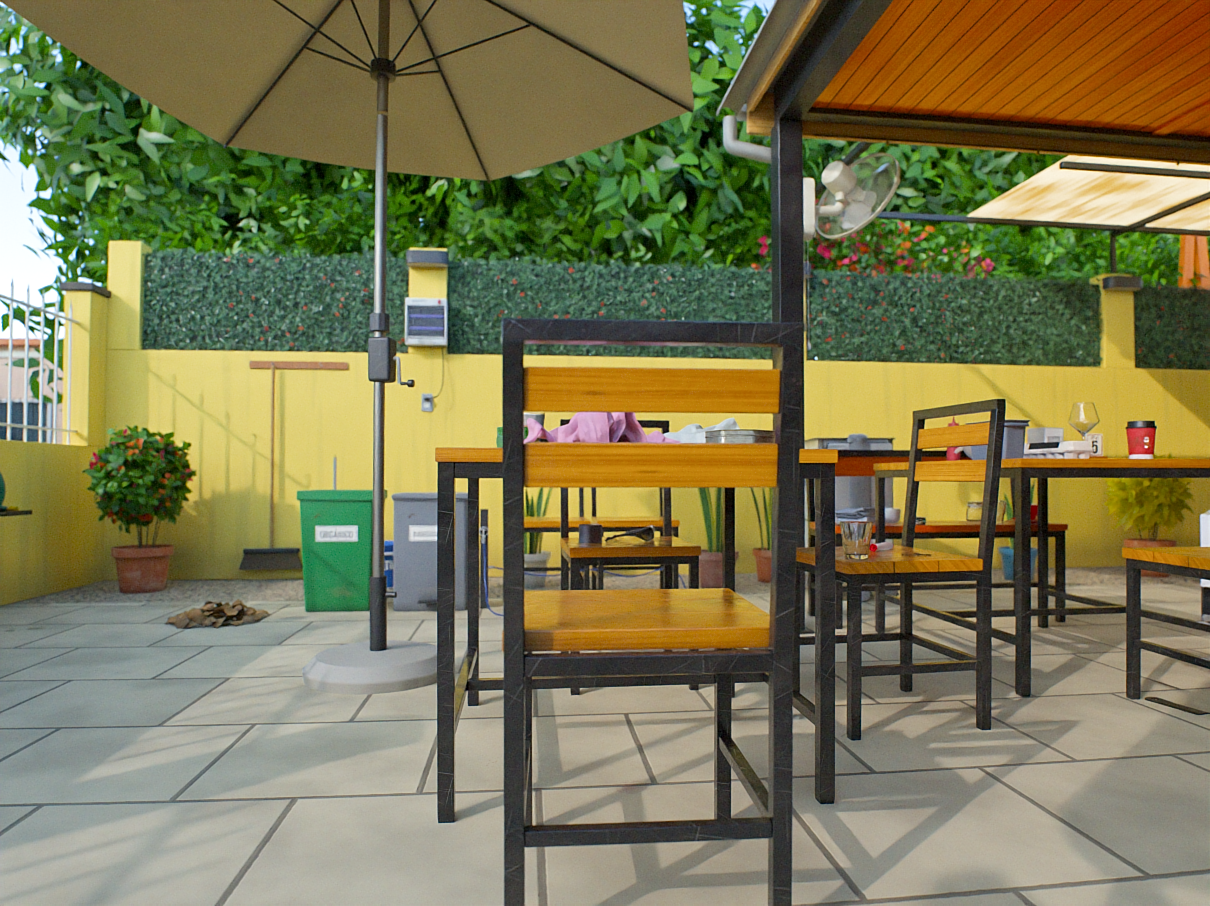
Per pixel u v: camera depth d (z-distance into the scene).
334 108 3.215
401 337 5.072
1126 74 2.990
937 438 2.267
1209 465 2.367
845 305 5.409
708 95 6.026
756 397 1.034
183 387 4.870
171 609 3.780
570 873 1.273
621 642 1.077
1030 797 1.564
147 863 1.287
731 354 5.301
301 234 5.844
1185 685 2.388
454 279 5.116
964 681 2.468
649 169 6.037
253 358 4.922
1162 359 5.679
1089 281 5.612
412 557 3.767
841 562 1.952
